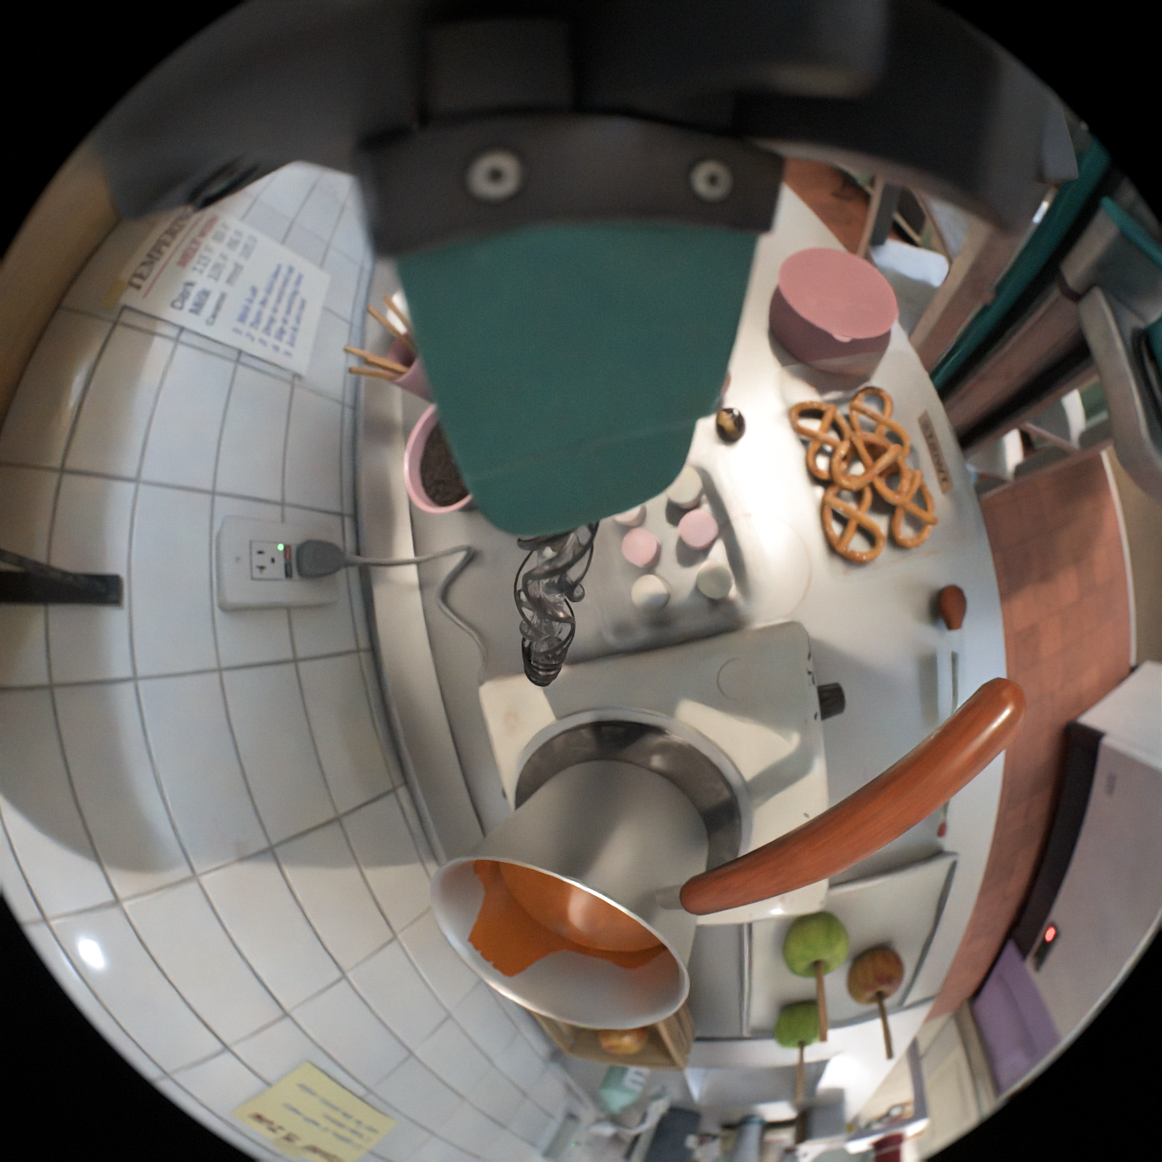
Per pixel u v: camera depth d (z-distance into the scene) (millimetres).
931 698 232
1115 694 380
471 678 395
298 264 293
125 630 126
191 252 139
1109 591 495
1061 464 336
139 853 75
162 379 156
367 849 269
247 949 109
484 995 280
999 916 518
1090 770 351
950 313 242
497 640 383
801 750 217
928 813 69
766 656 230
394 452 425
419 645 399
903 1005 150
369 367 396
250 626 238
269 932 136
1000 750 59
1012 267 124
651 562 303
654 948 166
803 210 263
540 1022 268
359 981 174
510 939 174
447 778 373
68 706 64
